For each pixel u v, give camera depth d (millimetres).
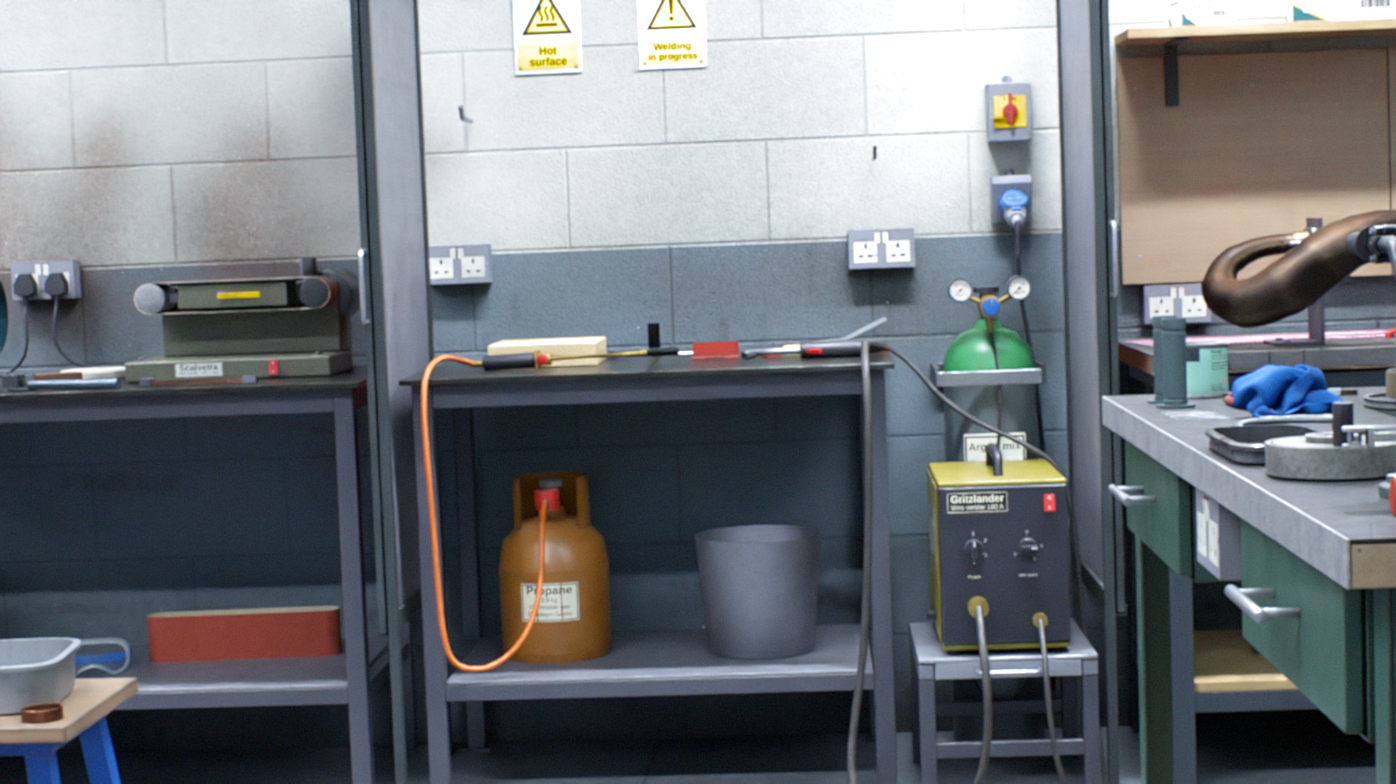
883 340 5195
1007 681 4969
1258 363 4505
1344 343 4650
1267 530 2109
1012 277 4921
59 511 5315
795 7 5154
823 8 5151
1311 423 2757
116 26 5232
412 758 5177
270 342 5008
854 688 4657
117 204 5260
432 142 5215
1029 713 4930
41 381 4740
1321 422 2760
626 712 5282
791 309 5201
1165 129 5098
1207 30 4890
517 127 5203
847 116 5165
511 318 5233
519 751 5209
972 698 4995
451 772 4737
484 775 4988
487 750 5216
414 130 5053
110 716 5342
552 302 5226
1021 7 5129
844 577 5236
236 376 4853
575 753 5168
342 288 5006
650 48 5171
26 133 5259
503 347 4868
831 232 5184
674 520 5246
